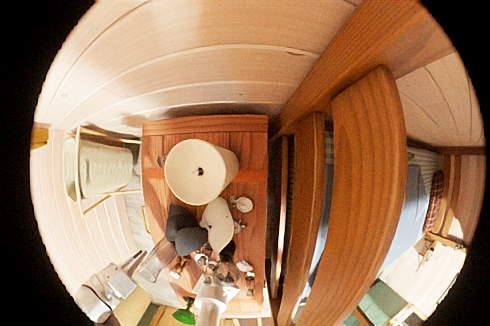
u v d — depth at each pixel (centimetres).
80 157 24.1
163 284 87.7
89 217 39.1
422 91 13.3
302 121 30.1
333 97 17.4
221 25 11.9
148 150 37.9
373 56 6.9
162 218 38.9
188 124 38.7
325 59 14.2
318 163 24.4
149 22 7.2
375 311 56.2
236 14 10.1
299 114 27.5
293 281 29.1
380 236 8.3
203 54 17.7
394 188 7.8
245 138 40.2
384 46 5.0
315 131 24.3
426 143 58.7
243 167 40.4
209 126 39.3
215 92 33.3
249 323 96.3
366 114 11.1
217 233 31.3
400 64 5.8
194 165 20.6
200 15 9.3
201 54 17.6
